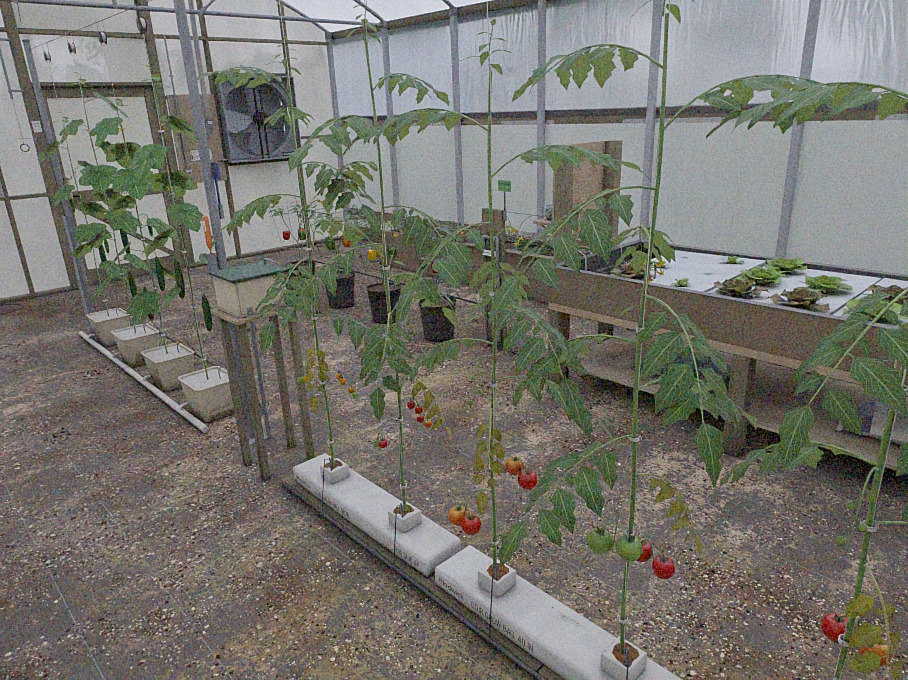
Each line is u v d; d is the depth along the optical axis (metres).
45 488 3.230
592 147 4.069
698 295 3.183
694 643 2.160
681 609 2.307
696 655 2.113
